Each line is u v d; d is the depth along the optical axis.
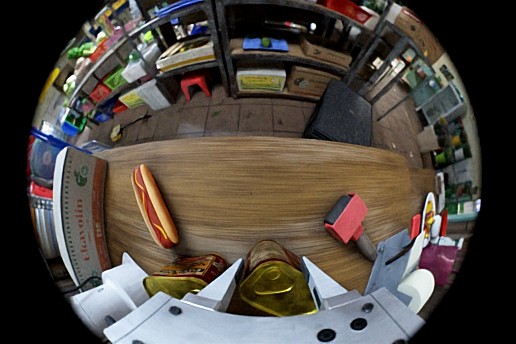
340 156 0.197
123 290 0.077
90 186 0.139
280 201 0.184
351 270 0.157
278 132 1.071
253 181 0.189
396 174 0.190
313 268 0.088
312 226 0.176
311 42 0.577
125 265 0.134
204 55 0.664
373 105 1.184
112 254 0.154
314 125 0.646
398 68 1.640
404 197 0.179
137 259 0.159
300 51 0.645
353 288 0.146
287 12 0.642
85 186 0.123
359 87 1.240
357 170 0.192
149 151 0.200
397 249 0.120
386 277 0.116
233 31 0.629
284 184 0.188
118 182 0.189
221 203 0.184
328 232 0.174
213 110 1.120
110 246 0.158
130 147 0.203
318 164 0.194
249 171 0.192
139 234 0.170
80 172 0.108
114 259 0.151
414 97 1.344
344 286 0.150
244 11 0.663
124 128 1.126
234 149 0.199
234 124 1.087
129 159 0.198
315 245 0.170
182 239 0.172
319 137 0.670
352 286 0.148
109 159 0.200
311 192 0.186
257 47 0.603
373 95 1.230
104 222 0.169
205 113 1.115
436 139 0.599
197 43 0.649
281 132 1.071
